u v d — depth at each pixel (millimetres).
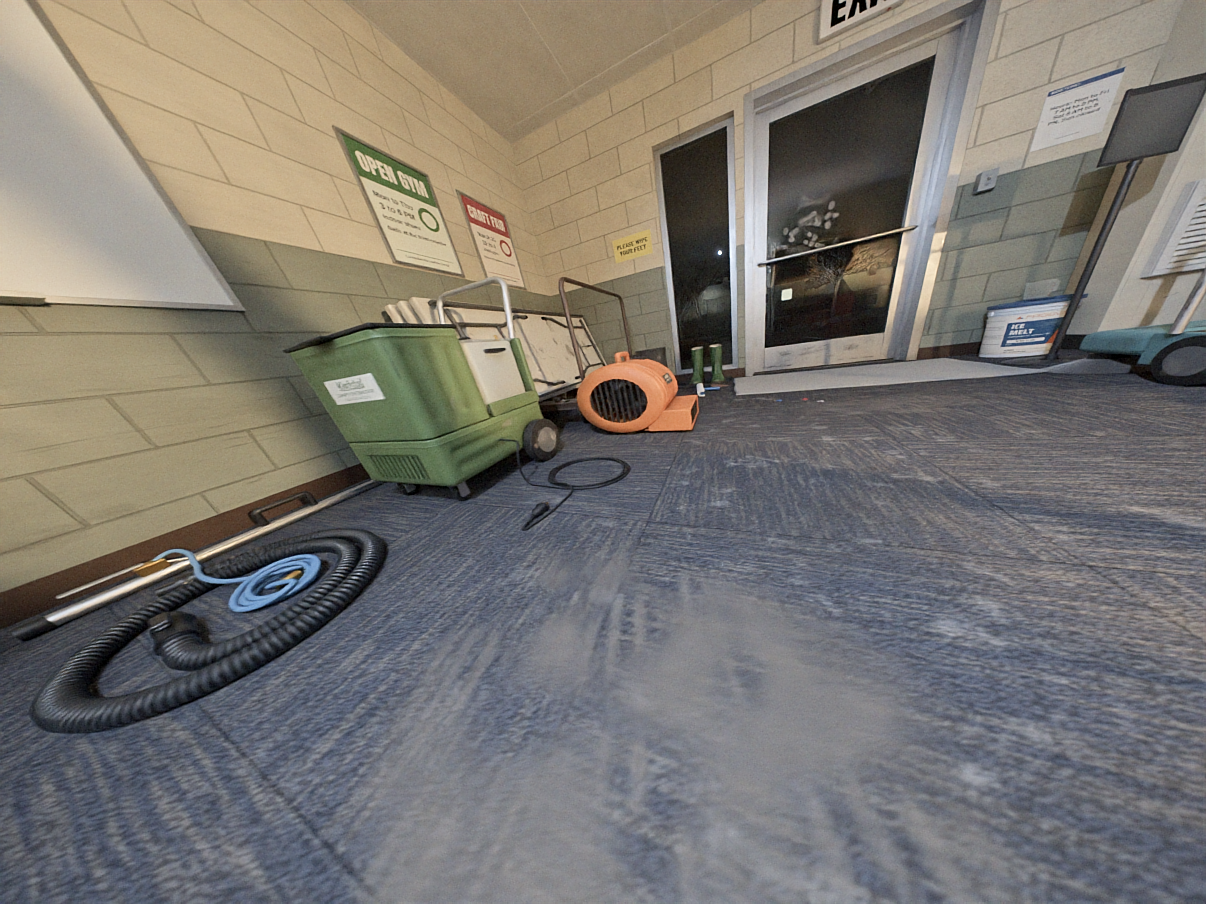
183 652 490
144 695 424
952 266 1855
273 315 1124
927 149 1768
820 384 1813
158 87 908
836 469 806
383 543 800
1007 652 343
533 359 1926
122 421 840
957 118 1613
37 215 737
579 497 881
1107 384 1097
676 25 1702
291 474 1158
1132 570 413
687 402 1387
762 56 1739
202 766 358
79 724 405
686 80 1893
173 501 913
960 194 1714
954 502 605
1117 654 326
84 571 783
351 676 441
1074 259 1676
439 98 1811
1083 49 1389
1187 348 958
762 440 1092
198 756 369
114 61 843
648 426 1360
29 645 622
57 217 759
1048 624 364
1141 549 441
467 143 2000
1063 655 332
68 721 408
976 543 498
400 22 1478
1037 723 284
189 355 947
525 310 1969
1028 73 1466
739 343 2488
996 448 782
